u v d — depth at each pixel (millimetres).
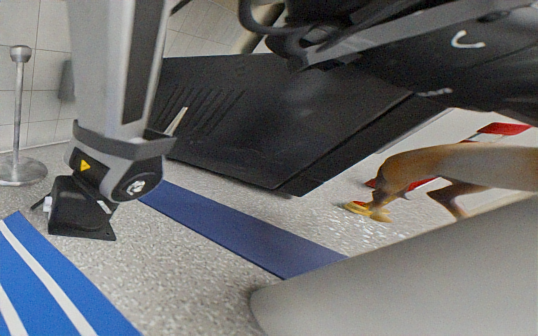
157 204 311
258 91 329
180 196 334
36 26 350
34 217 278
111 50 108
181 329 158
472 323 87
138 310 170
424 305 97
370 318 112
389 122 247
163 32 106
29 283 189
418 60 142
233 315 169
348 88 263
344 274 128
